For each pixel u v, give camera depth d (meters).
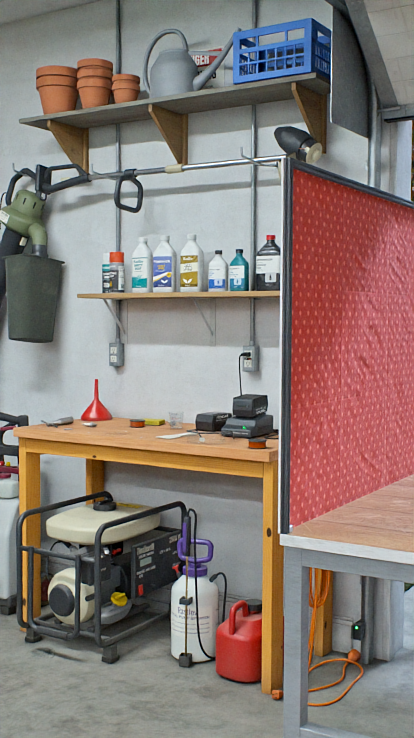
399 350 3.162
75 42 4.168
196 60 3.818
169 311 3.949
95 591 3.365
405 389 3.231
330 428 2.660
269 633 3.137
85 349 4.213
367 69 3.272
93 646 3.605
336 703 3.081
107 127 4.089
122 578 3.731
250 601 3.365
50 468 4.362
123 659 3.469
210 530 3.882
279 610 3.179
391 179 3.382
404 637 3.727
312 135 3.453
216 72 3.768
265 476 3.119
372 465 2.969
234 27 3.715
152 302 3.996
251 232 3.684
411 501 2.829
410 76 3.167
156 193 3.960
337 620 3.566
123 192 4.056
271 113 3.640
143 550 3.613
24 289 4.049
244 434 3.408
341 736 2.349
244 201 3.724
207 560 3.470
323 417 2.613
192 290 3.701
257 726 2.903
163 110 3.717
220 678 3.290
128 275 4.061
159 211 3.955
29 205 4.159
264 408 3.521
